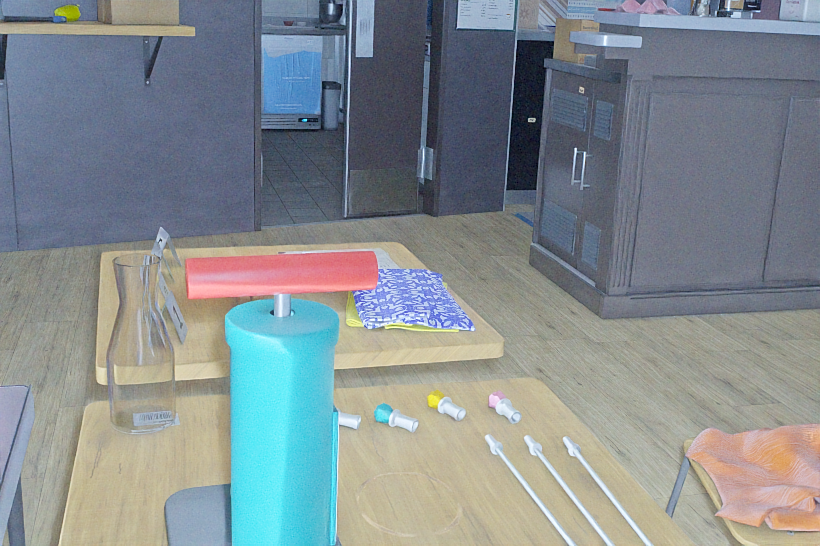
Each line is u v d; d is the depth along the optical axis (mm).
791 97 3809
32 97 4274
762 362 3462
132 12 4078
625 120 3649
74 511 924
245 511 672
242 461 663
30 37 4202
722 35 3623
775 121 3815
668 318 3902
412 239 4963
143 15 4106
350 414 1130
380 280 1605
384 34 5134
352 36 5047
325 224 5193
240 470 667
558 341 3581
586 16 6213
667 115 3683
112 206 4582
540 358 3404
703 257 3909
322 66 9008
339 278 653
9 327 3459
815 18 3780
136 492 965
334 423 684
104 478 988
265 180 6294
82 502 941
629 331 3726
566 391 3127
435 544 899
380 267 1779
